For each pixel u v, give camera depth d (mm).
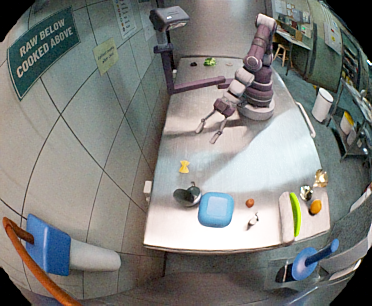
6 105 102
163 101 1004
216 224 409
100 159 396
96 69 337
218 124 639
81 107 308
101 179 399
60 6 107
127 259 499
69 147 280
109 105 424
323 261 665
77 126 301
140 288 338
